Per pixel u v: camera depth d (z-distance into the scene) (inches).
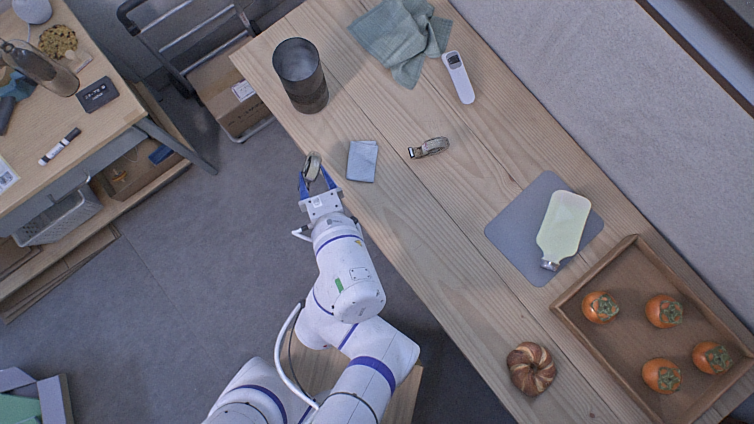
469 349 42.52
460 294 43.35
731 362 39.74
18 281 68.88
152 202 78.54
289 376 49.68
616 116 38.50
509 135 45.82
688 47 28.54
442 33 47.70
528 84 46.35
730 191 33.62
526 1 38.52
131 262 76.92
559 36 37.93
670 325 40.47
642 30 30.81
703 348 40.35
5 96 49.94
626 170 42.18
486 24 45.66
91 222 70.13
